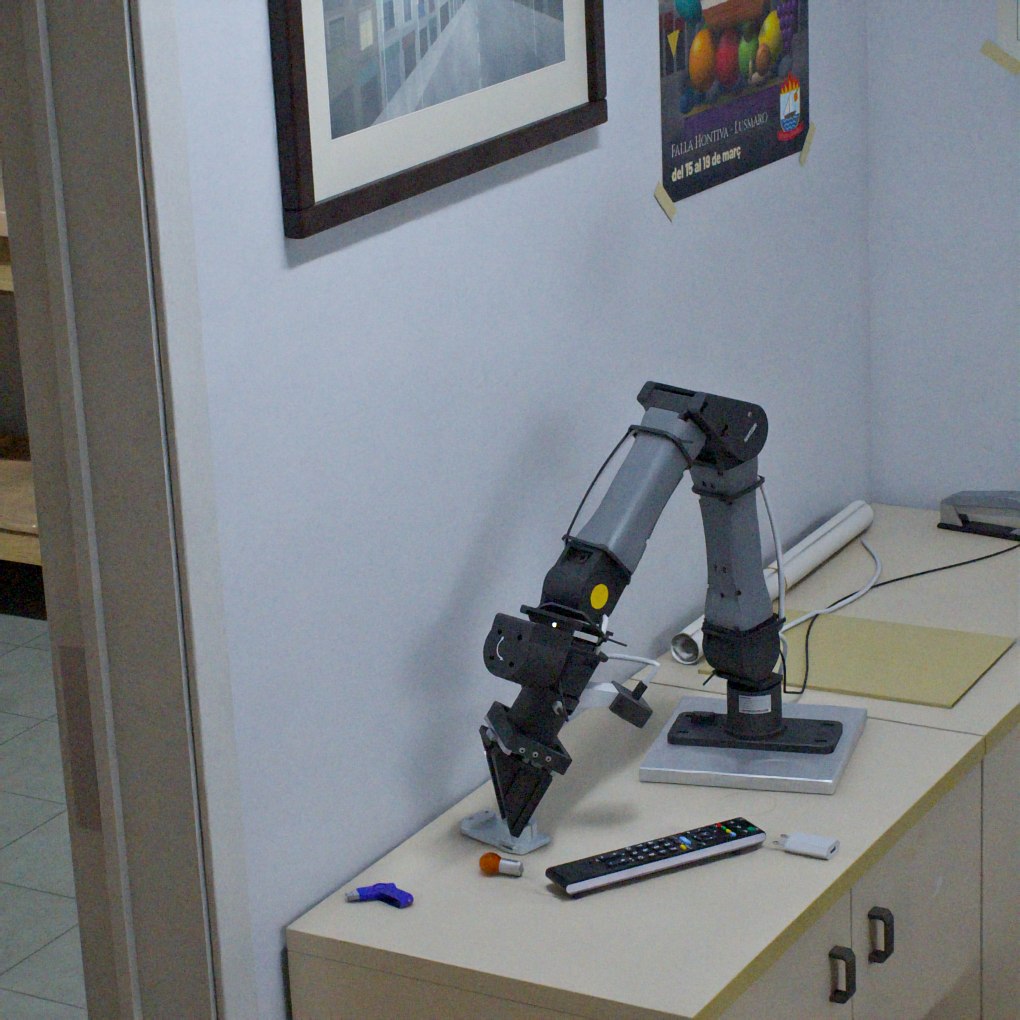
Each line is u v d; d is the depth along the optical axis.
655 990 2.753
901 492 4.123
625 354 3.437
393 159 2.925
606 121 3.284
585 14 3.232
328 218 2.815
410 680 3.094
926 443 4.081
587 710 3.430
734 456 3.103
